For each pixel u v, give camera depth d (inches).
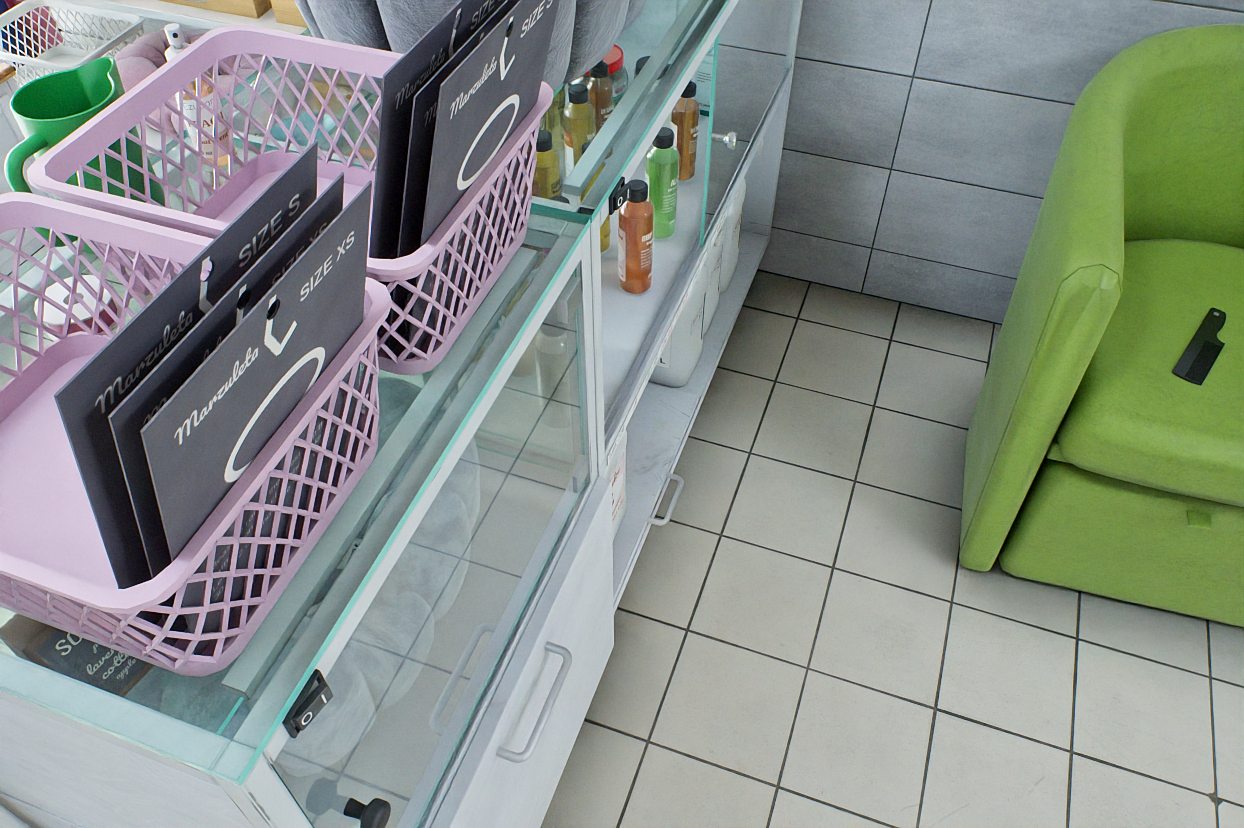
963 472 72.89
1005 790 56.96
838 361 80.83
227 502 20.29
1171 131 59.63
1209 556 58.75
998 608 65.10
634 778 57.51
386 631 36.50
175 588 19.09
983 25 66.75
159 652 22.34
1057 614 64.78
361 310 23.63
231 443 19.59
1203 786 57.08
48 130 30.45
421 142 24.63
